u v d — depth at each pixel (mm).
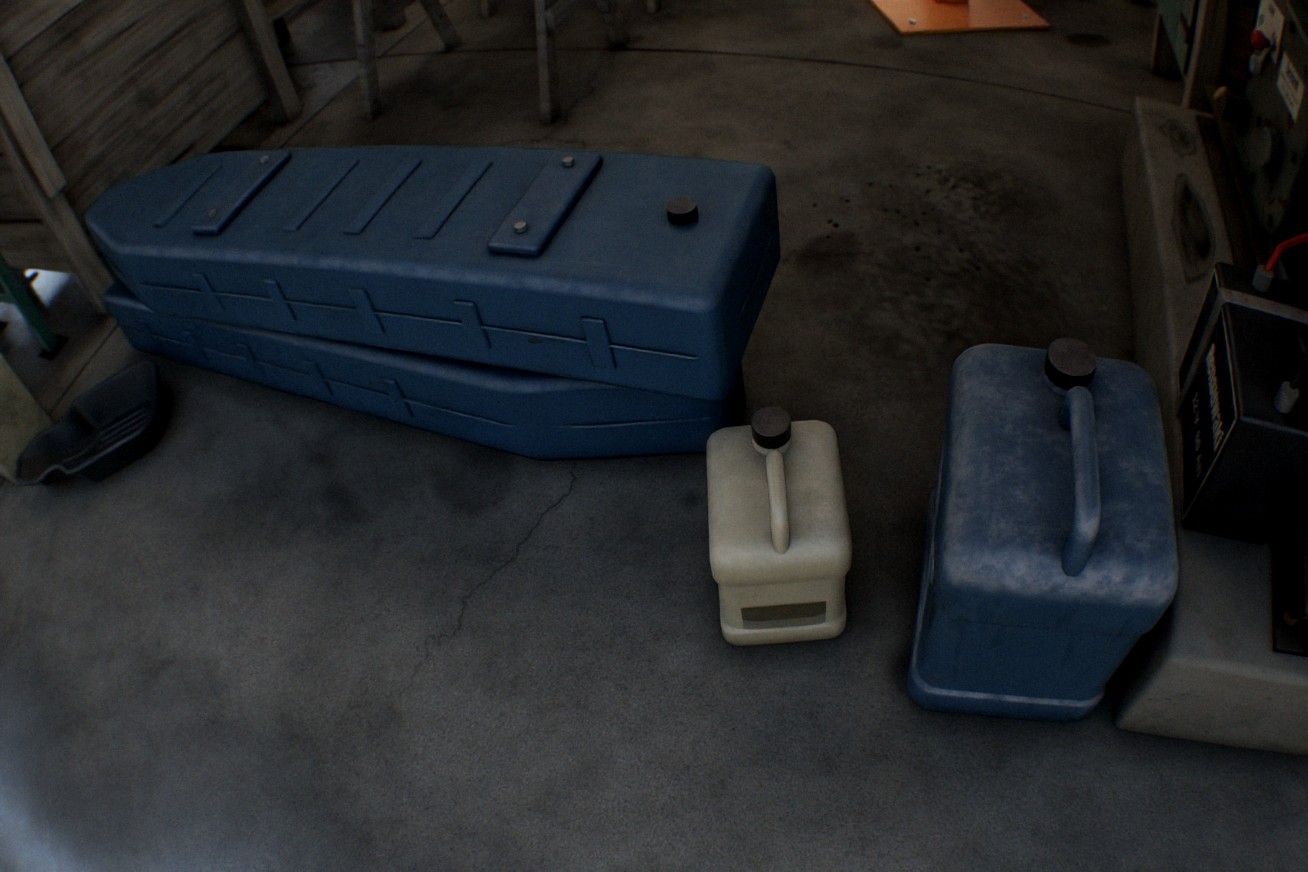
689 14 2189
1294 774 784
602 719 998
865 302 1378
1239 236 1090
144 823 941
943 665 846
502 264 988
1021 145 1626
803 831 880
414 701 1038
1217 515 780
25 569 1257
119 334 1653
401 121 2011
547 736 992
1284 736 770
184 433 1410
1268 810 767
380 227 1080
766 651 1028
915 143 1658
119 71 1569
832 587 929
